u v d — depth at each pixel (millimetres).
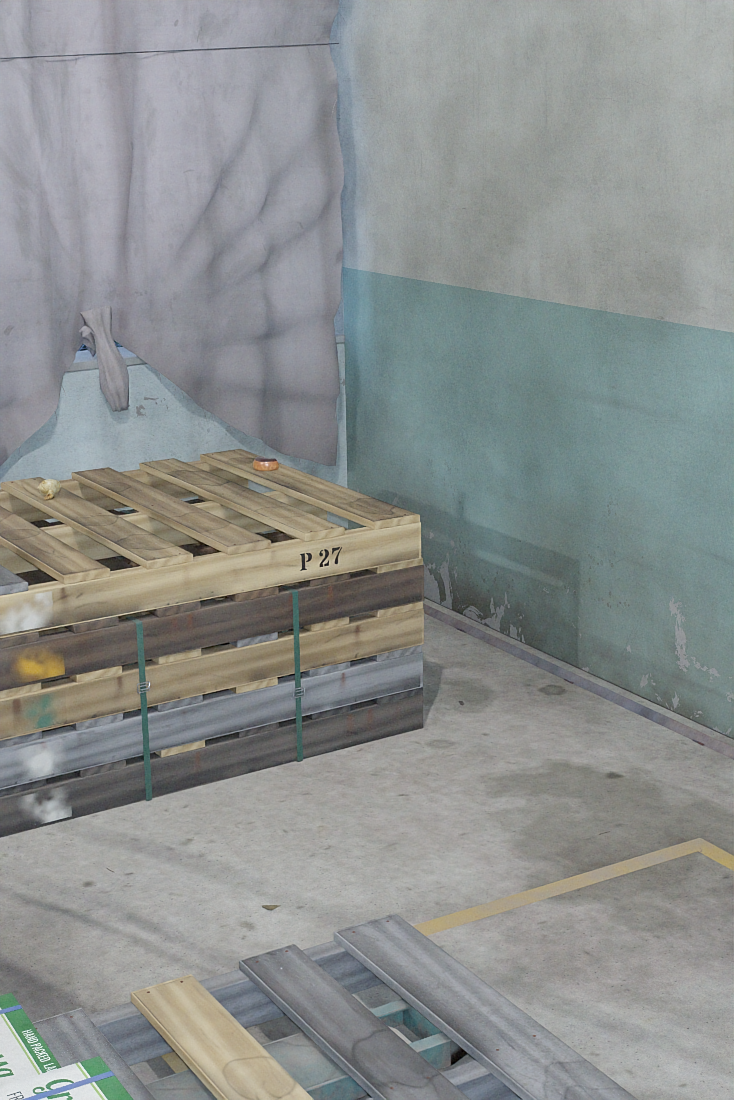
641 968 3257
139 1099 2663
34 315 5151
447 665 4955
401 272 5425
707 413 4267
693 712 4496
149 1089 2746
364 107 5466
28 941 3402
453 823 3905
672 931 3395
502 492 5119
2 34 4933
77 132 5130
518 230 4843
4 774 3840
